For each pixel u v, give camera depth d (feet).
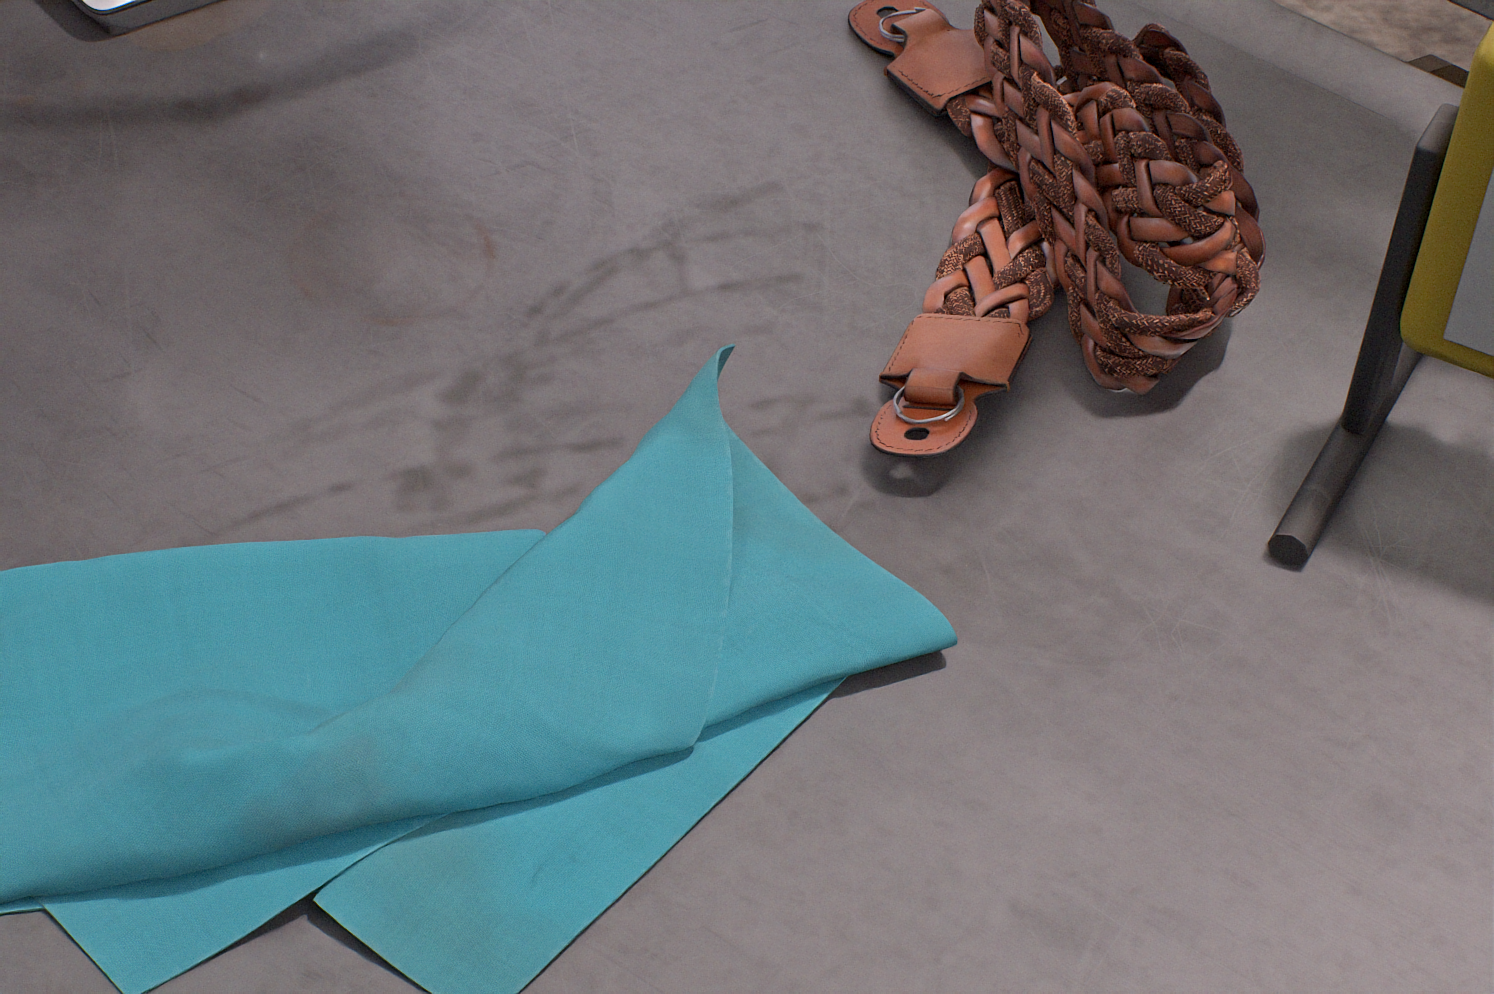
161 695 2.894
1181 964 2.791
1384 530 3.176
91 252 3.332
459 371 3.245
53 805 2.758
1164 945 2.804
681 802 2.869
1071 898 2.833
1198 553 3.137
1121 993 2.765
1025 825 2.887
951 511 3.154
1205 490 3.198
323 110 3.515
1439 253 2.988
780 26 3.673
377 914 2.747
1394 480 3.226
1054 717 2.978
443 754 2.767
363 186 3.432
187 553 3.003
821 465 3.187
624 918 2.786
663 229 3.416
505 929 2.756
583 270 3.363
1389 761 2.968
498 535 3.020
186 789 2.717
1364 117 3.630
